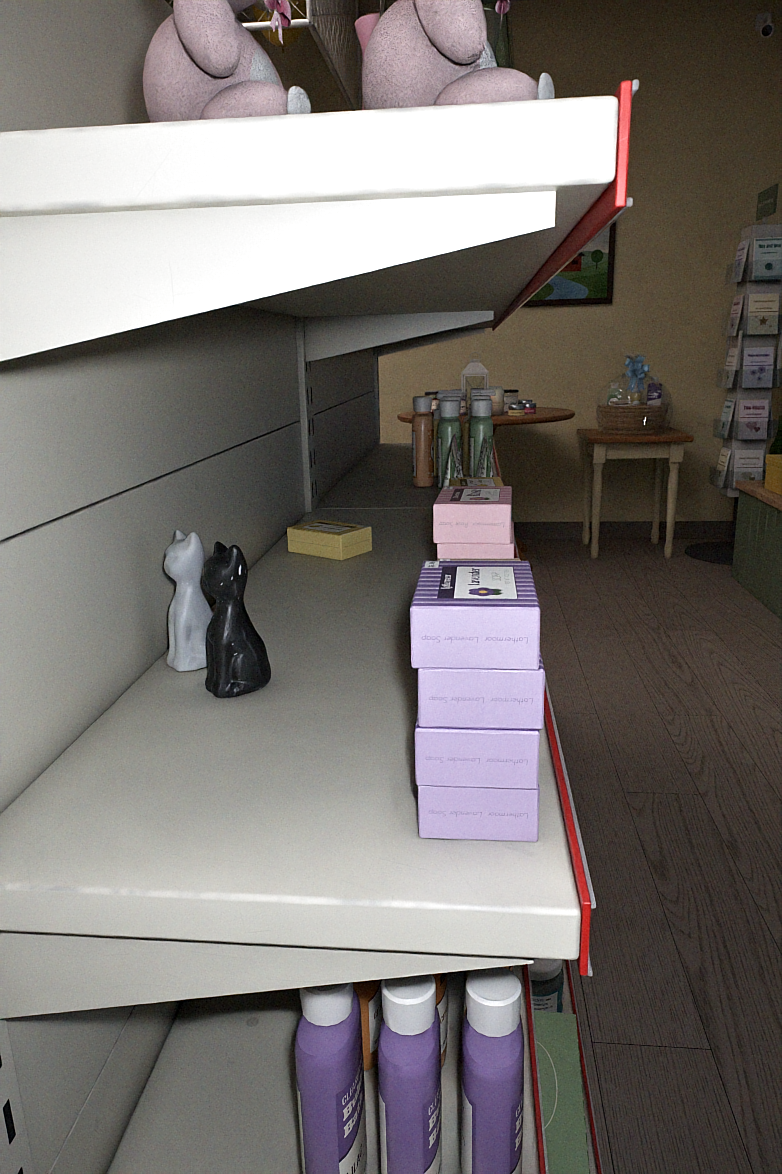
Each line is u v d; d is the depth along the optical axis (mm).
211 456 859
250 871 407
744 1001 1353
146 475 682
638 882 1660
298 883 397
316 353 1275
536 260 541
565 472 4547
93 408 586
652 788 2010
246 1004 757
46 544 522
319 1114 520
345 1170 537
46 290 332
